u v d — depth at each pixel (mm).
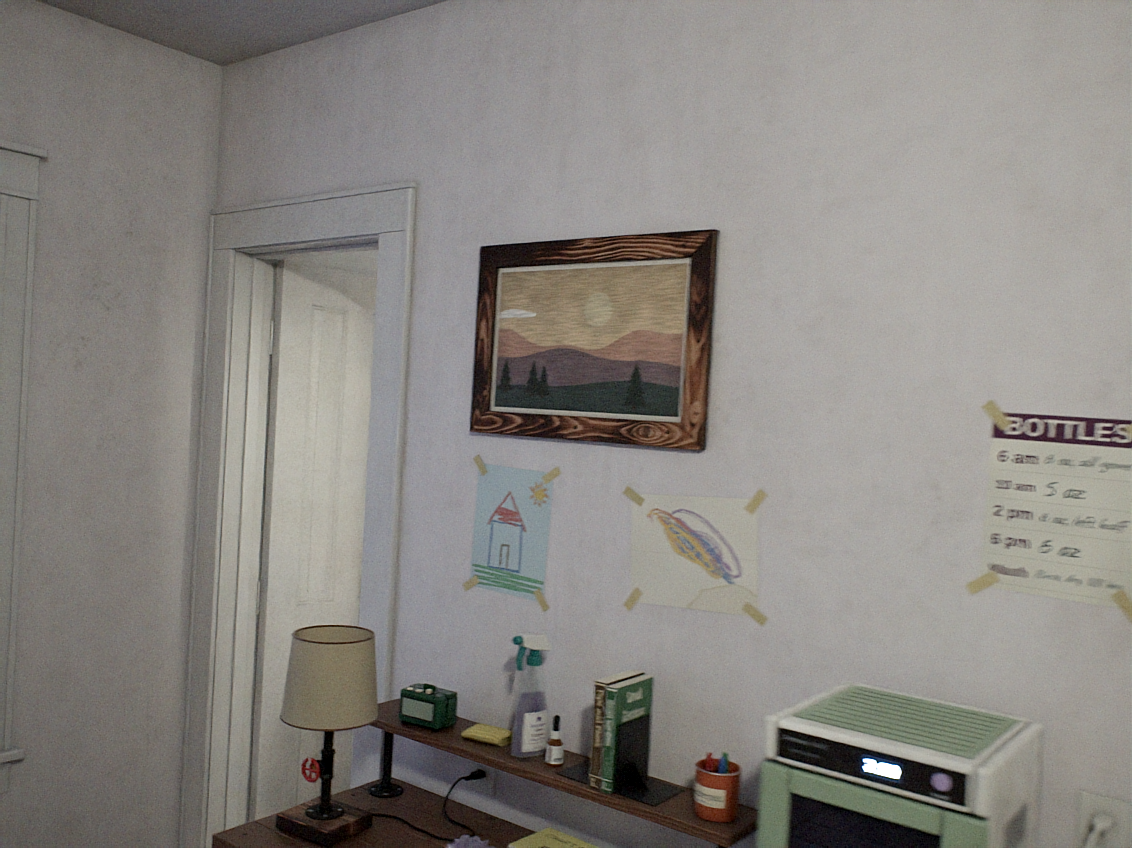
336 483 3153
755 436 1855
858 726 1403
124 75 2696
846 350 1752
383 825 2108
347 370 3155
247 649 2959
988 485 1602
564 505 2122
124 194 2712
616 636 2033
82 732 2694
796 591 1798
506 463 2224
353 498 3200
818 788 1383
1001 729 1427
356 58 2566
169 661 2887
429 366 2378
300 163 2695
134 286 2747
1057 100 1555
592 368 2075
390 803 2227
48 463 2588
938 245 1660
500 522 2228
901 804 1313
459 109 2339
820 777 1385
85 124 2620
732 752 1868
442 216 2364
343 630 2151
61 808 2659
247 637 2957
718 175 1916
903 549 1683
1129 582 1478
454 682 2303
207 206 2911
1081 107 1534
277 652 2997
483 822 2151
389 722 2192
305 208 2653
